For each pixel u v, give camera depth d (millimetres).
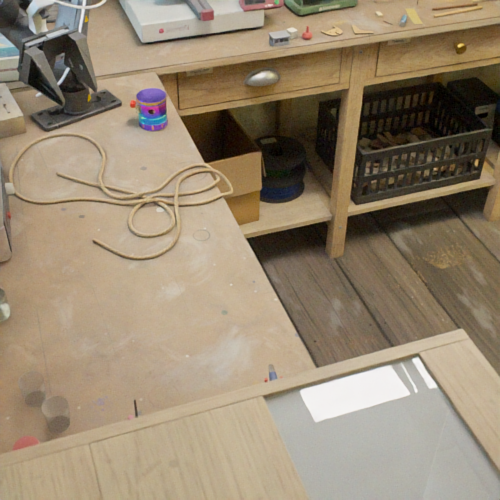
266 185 2465
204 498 538
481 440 579
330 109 2641
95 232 1386
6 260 1324
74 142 1610
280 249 2590
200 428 583
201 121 2475
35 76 1345
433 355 643
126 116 1692
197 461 561
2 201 1316
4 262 1320
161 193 1460
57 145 1600
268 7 1996
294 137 2807
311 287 2450
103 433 578
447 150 2667
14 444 990
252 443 573
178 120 1683
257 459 563
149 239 1373
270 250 2585
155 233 1376
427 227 2693
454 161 2527
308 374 625
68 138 1621
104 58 1900
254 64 1993
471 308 2389
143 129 1653
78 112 1668
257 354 1171
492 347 2267
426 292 2441
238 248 1359
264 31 2031
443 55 2186
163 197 1469
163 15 1950
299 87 2086
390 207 2777
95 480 547
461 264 2546
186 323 1218
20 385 1118
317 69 2069
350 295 2424
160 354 1167
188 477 550
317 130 2678
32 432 1056
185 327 1211
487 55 2242
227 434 579
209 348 1178
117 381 1126
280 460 562
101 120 1678
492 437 581
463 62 2234
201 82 1972
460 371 630
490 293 2442
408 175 2565
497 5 2185
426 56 2168
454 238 2649
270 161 2452
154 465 557
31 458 560
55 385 1119
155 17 1940
